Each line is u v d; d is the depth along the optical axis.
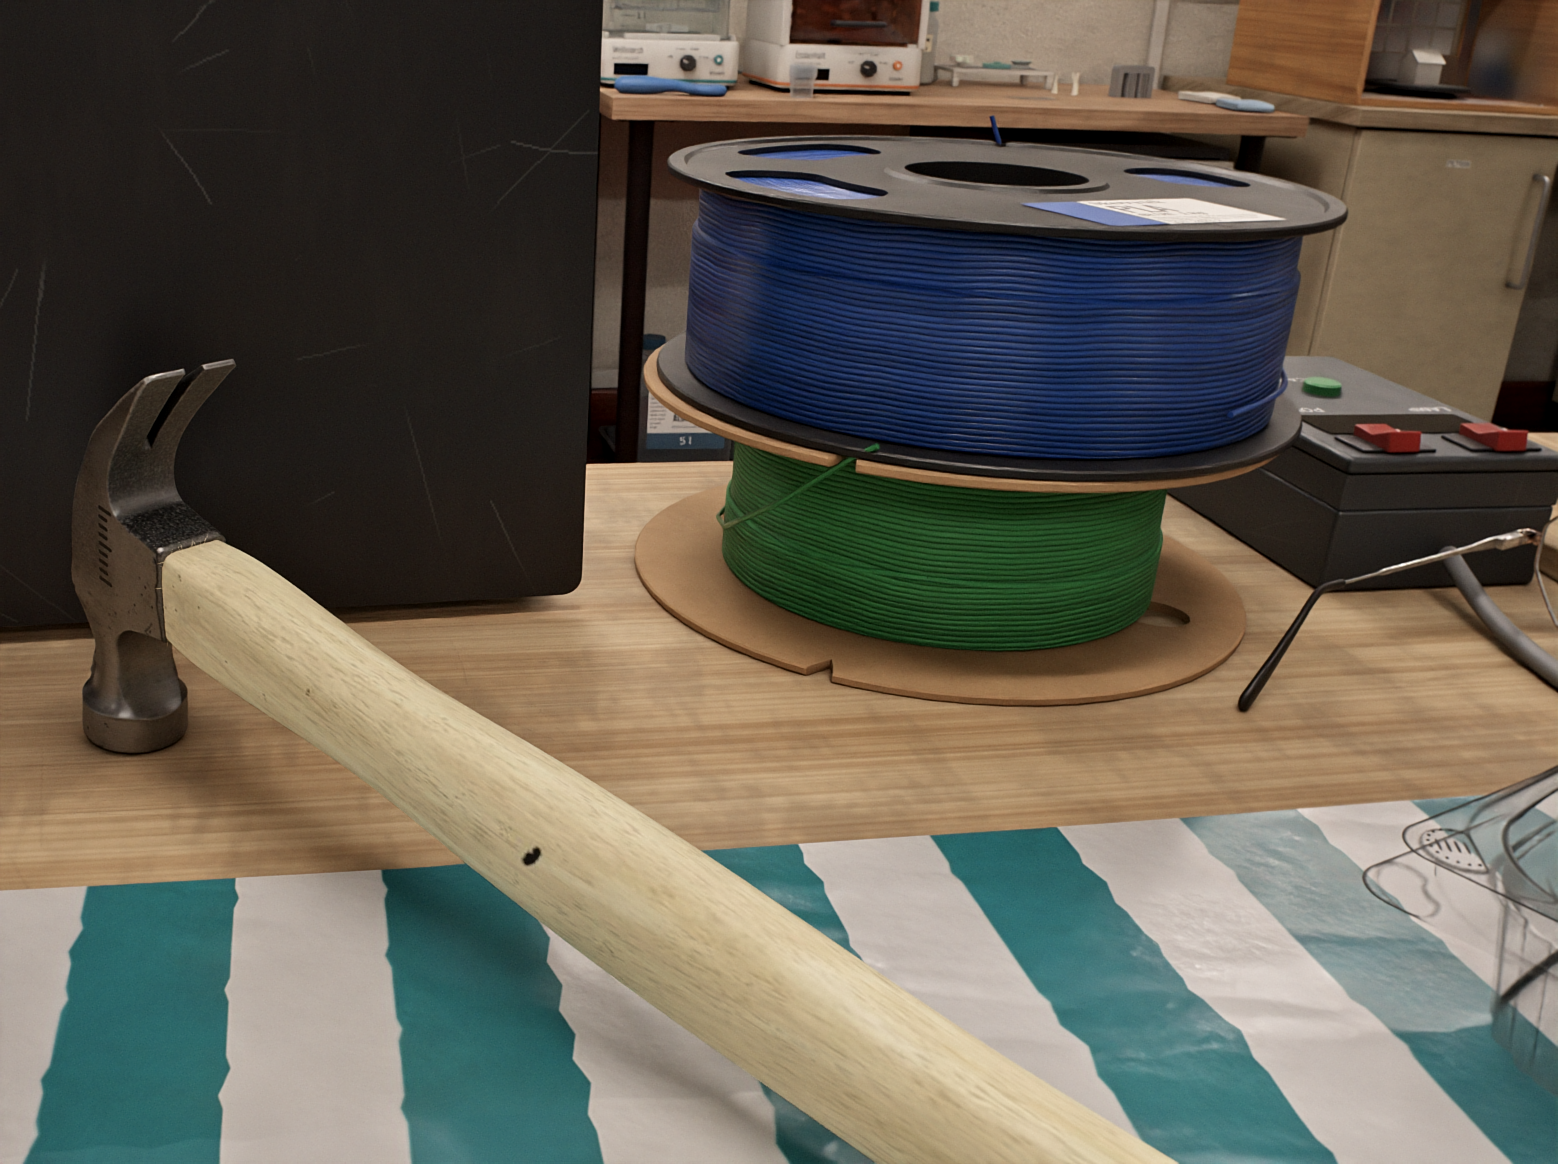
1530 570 0.513
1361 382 0.578
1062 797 0.376
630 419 2.595
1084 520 0.436
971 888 0.336
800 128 2.994
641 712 0.413
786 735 0.402
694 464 0.613
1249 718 0.418
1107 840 0.356
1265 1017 0.293
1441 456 0.491
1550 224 3.321
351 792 0.370
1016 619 0.443
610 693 0.423
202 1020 0.288
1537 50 2.621
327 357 0.426
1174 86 3.013
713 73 2.493
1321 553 0.502
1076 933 0.321
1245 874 0.343
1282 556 0.523
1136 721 0.415
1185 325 0.392
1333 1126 0.267
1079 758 0.394
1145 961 0.312
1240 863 0.348
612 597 0.485
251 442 0.431
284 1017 0.290
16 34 0.376
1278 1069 0.279
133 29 0.381
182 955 0.307
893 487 0.435
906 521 0.437
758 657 0.444
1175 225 0.384
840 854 0.348
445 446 0.444
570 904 0.272
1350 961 0.313
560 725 0.405
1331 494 0.496
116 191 0.396
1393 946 0.318
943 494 0.431
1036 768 0.389
